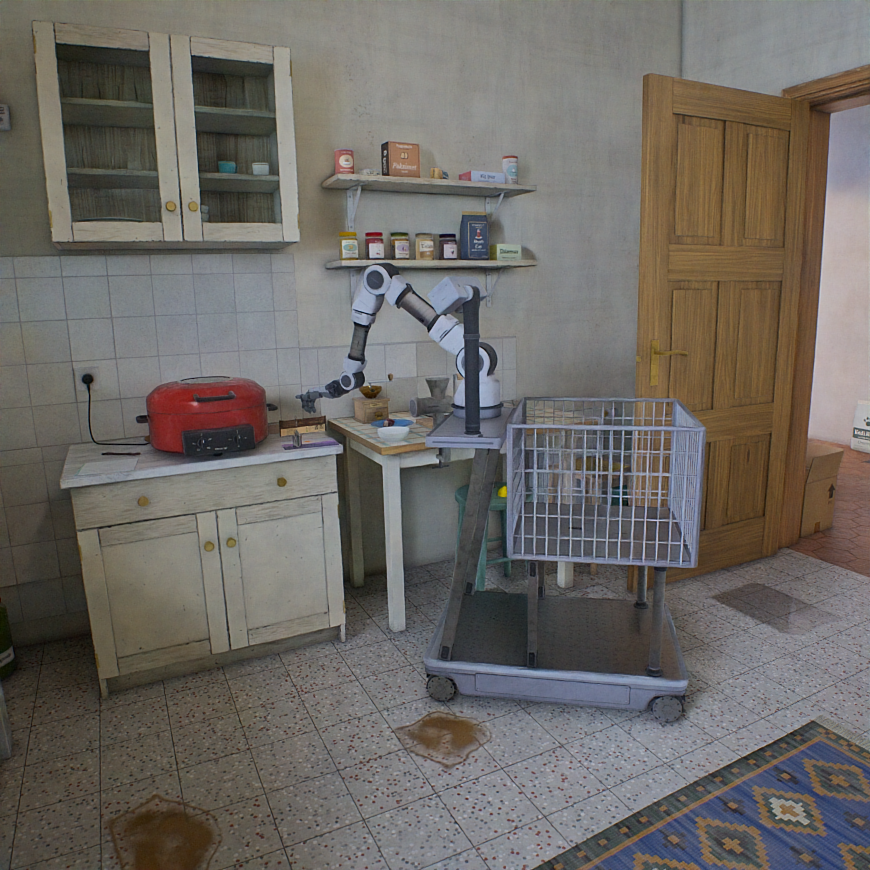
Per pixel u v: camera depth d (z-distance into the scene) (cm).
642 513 223.2
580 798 164.7
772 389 293.5
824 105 274.4
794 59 279.1
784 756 175.6
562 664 199.2
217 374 259.4
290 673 225.3
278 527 225.9
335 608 239.9
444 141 284.8
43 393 233.3
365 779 173.7
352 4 257.5
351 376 232.7
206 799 166.7
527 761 179.2
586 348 337.7
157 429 213.2
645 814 157.8
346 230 272.7
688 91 245.8
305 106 256.8
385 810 162.5
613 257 335.6
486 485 238.1
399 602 250.5
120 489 200.6
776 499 306.5
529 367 324.2
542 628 221.5
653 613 188.8
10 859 146.3
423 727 195.0
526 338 320.6
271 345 266.8
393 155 261.3
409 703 207.2
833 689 205.4
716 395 278.5
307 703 208.0
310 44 253.3
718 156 258.1
